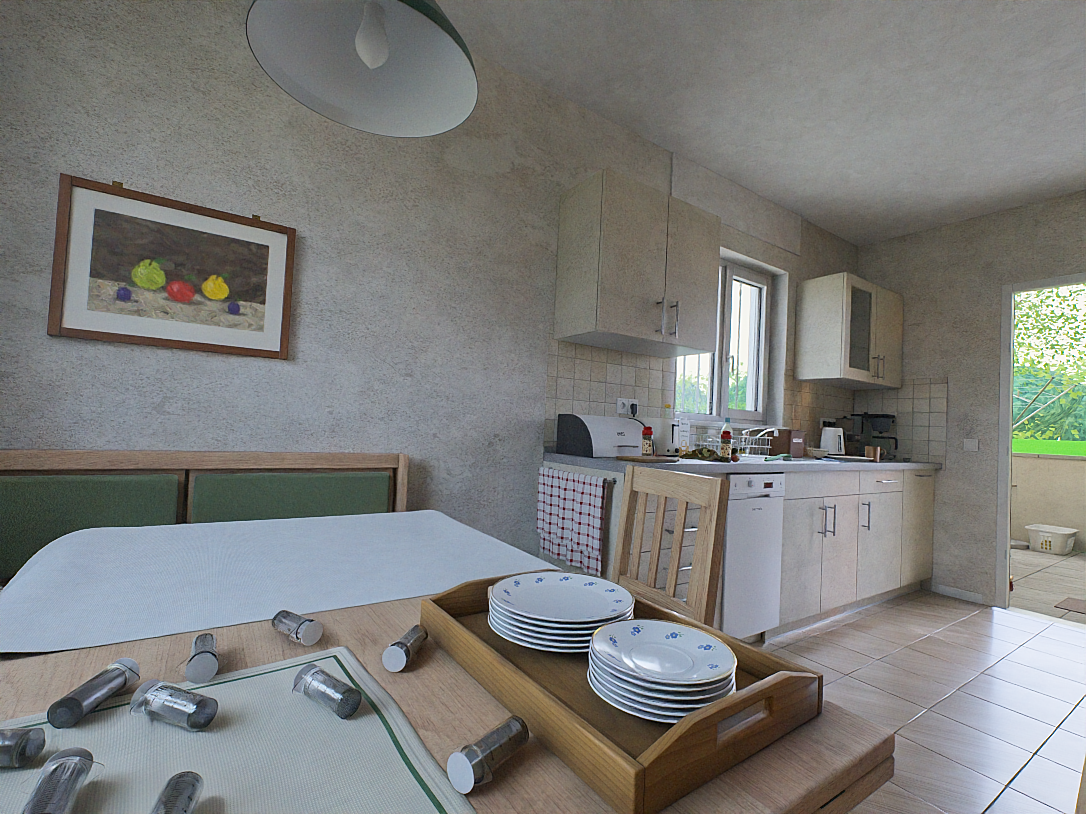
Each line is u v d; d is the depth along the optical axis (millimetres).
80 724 440
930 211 3412
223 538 1093
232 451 1635
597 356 2540
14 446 1376
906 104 2350
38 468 1360
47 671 524
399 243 1972
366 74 904
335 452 1818
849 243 4005
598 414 2544
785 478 2499
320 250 1811
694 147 2787
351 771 398
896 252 3854
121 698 482
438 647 624
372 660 582
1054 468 5416
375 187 1920
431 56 875
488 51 2144
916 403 3686
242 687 511
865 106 2378
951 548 3464
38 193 1402
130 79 1513
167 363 1564
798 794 398
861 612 3026
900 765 1605
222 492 1579
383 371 1938
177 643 601
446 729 459
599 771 384
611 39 2045
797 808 391
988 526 3308
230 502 1591
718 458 2251
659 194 2305
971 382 3426
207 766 396
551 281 2381
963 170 2887
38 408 1402
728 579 2227
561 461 2229
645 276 2255
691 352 2569
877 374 3457
